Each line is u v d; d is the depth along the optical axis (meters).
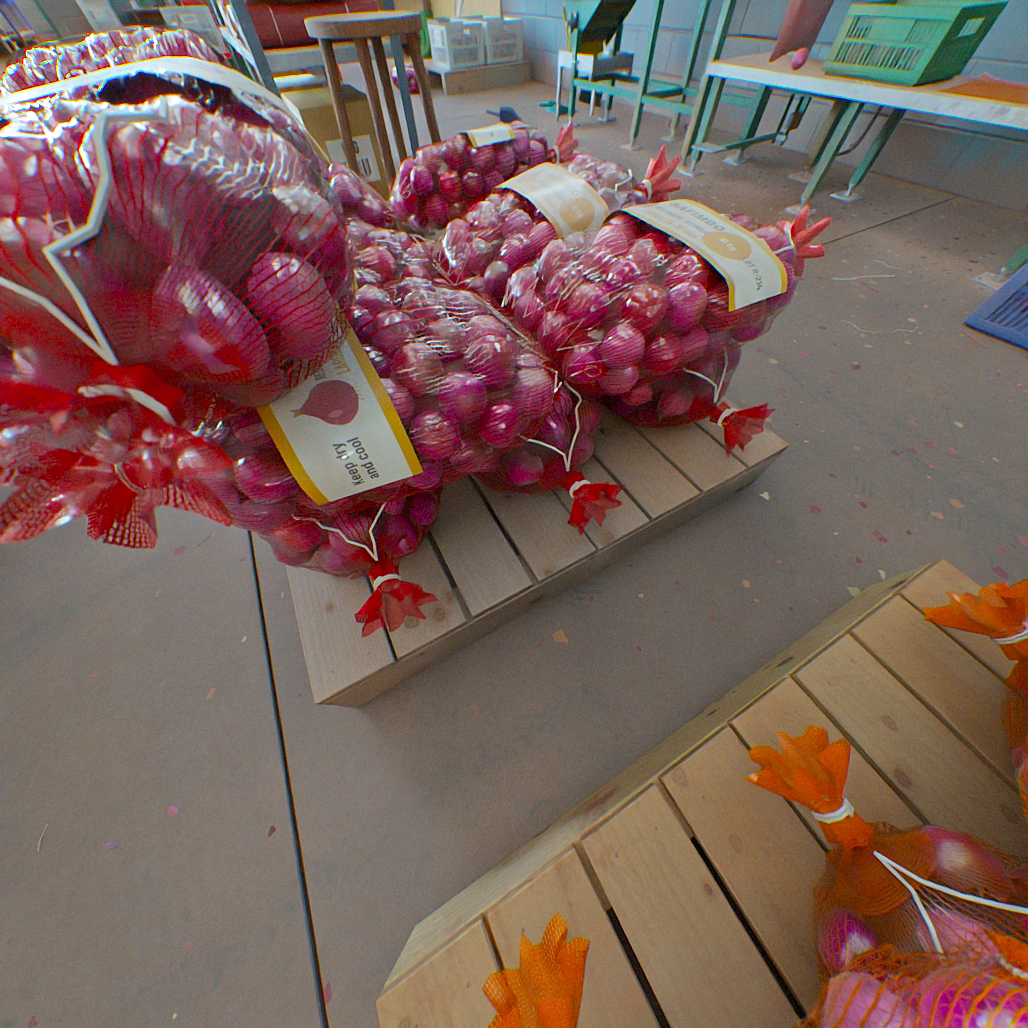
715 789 0.421
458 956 0.354
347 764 0.560
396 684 0.612
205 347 0.205
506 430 0.393
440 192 0.849
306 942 0.458
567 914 0.368
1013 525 0.758
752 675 0.602
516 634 0.662
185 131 0.206
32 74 0.400
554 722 0.583
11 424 0.142
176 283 0.199
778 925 0.361
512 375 0.375
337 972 0.444
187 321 0.198
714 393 0.642
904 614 0.524
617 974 0.345
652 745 0.563
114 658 0.657
